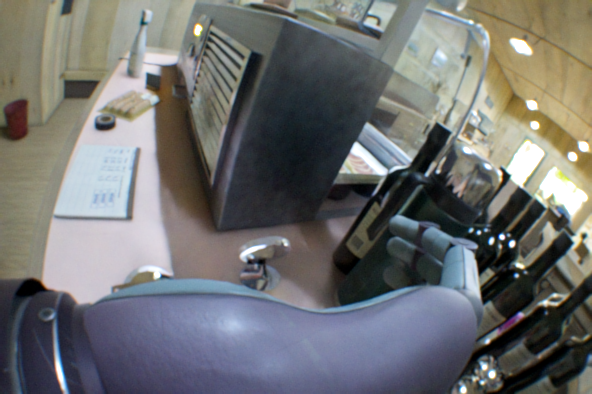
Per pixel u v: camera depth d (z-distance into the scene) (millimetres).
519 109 7066
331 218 543
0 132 732
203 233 376
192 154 527
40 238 197
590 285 173
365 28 328
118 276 244
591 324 665
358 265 347
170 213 373
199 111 469
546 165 6396
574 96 2949
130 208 328
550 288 962
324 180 441
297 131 337
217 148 339
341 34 412
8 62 575
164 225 349
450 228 243
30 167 814
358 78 326
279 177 377
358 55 299
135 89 659
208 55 455
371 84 345
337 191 485
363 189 533
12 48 548
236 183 340
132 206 333
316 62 278
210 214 415
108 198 316
